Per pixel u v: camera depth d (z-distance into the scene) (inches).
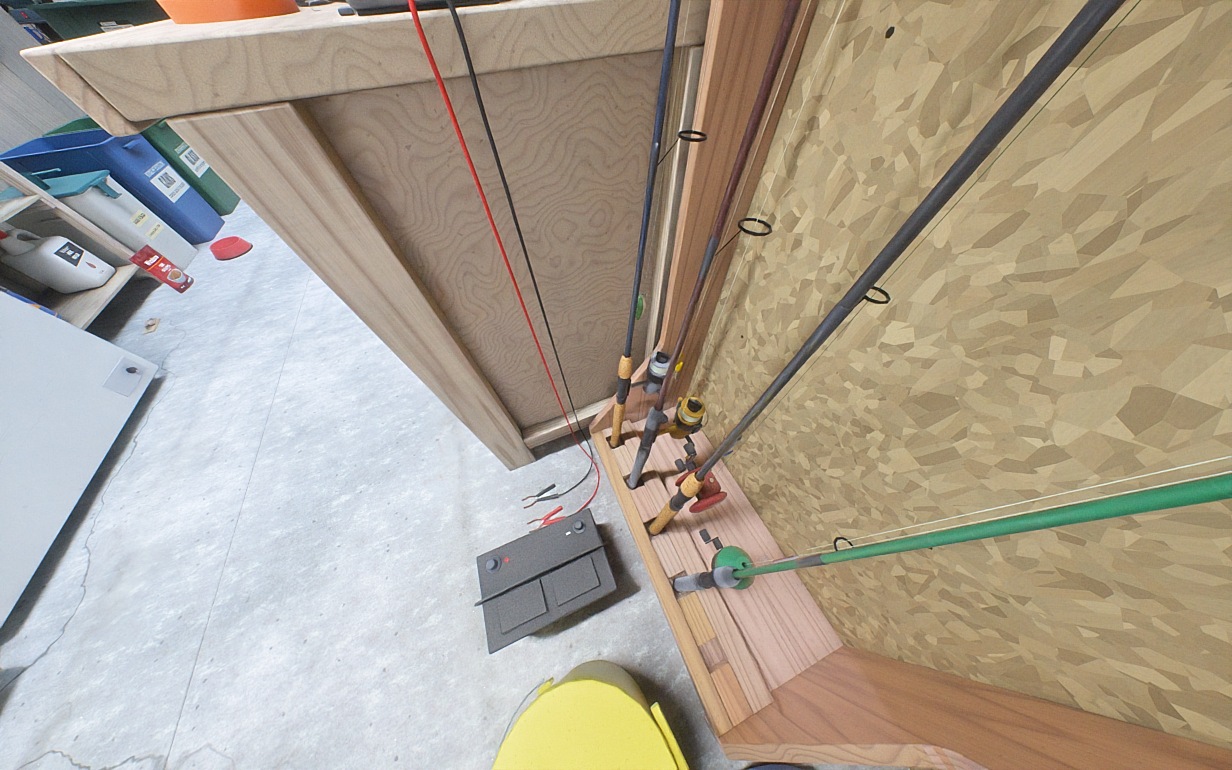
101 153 57.25
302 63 9.20
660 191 18.39
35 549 31.57
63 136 61.30
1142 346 8.03
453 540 32.79
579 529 25.27
